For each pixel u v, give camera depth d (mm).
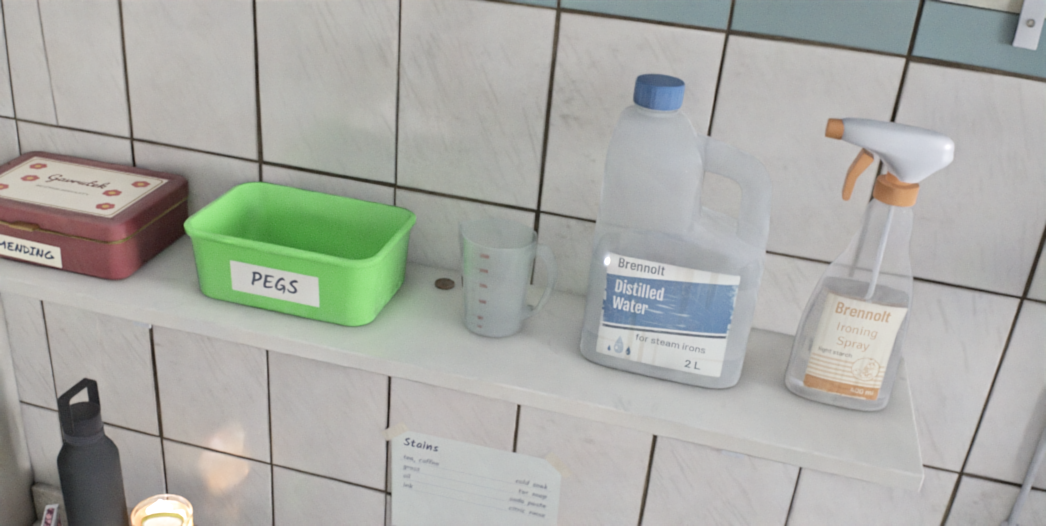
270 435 1256
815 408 887
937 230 926
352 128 1040
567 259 1039
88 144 1137
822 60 888
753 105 921
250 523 1331
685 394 891
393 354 912
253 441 1266
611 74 943
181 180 1069
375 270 928
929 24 851
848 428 863
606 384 895
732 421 859
